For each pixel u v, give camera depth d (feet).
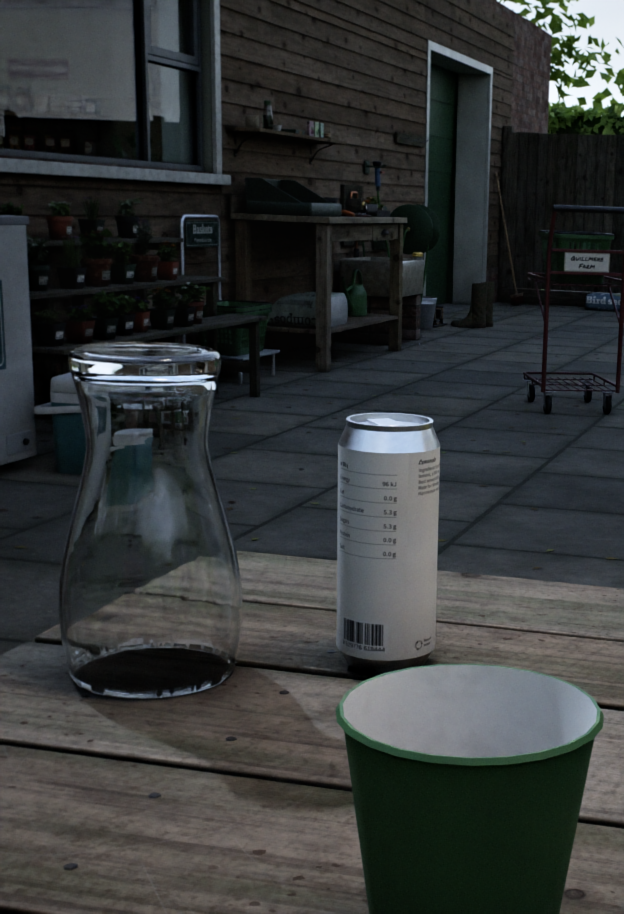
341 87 30.766
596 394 24.216
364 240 27.377
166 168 23.272
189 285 20.521
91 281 18.860
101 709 2.152
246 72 25.884
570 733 1.452
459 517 14.298
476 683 1.509
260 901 1.583
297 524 13.717
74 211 20.502
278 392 22.920
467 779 1.262
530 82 48.733
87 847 1.697
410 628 2.317
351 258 31.406
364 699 1.438
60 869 1.640
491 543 13.247
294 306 26.005
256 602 2.769
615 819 1.838
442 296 44.514
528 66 48.225
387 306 30.901
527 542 13.344
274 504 14.563
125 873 1.636
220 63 24.810
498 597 2.853
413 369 26.795
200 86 24.584
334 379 24.840
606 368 28.237
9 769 1.915
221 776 1.918
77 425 15.552
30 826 1.748
